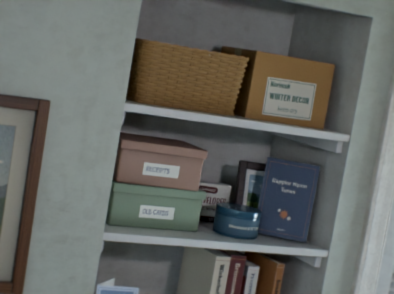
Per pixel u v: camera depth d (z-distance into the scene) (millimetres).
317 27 2895
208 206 2831
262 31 2979
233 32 2938
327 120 2794
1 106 2241
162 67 2489
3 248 2311
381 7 2661
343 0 2607
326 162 2775
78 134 2353
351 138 2686
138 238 2467
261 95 2646
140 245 2918
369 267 2763
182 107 2538
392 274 2872
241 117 2632
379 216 2750
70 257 2393
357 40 2707
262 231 2761
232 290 2728
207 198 2826
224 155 2990
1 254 2311
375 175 2722
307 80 2689
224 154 2989
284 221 2758
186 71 2520
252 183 2853
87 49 2330
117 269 2898
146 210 2568
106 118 2377
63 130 2336
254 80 2632
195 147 2641
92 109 2358
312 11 2930
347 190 2707
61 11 2289
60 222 2368
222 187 2837
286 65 2660
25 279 2353
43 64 2290
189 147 2612
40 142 2292
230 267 2714
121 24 2356
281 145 3001
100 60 2348
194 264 2791
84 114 2352
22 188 2308
